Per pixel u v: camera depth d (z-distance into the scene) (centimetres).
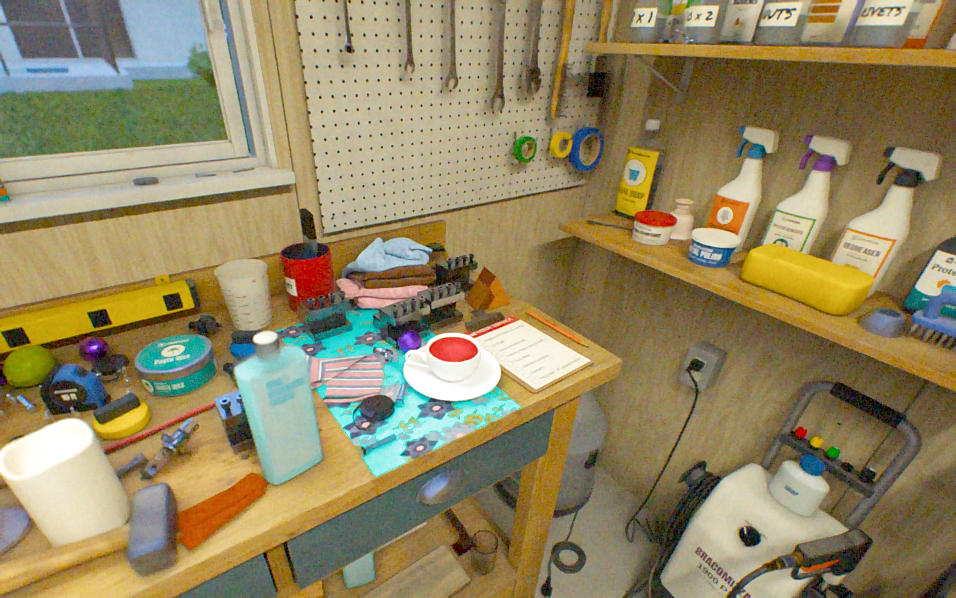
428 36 95.9
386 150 102.3
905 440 89.8
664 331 139.0
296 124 92.0
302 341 88.2
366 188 103.8
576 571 144.6
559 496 151.8
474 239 131.4
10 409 71.4
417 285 100.9
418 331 88.7
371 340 88.9
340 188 100.5
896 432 99.0
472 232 129.8
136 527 50.3
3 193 72.3
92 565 50.8
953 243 79.0
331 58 87.8
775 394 117.5
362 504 67.9
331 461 63.7
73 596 48.0
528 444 87.0
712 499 112.2
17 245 77.0
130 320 86.2
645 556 149.8
